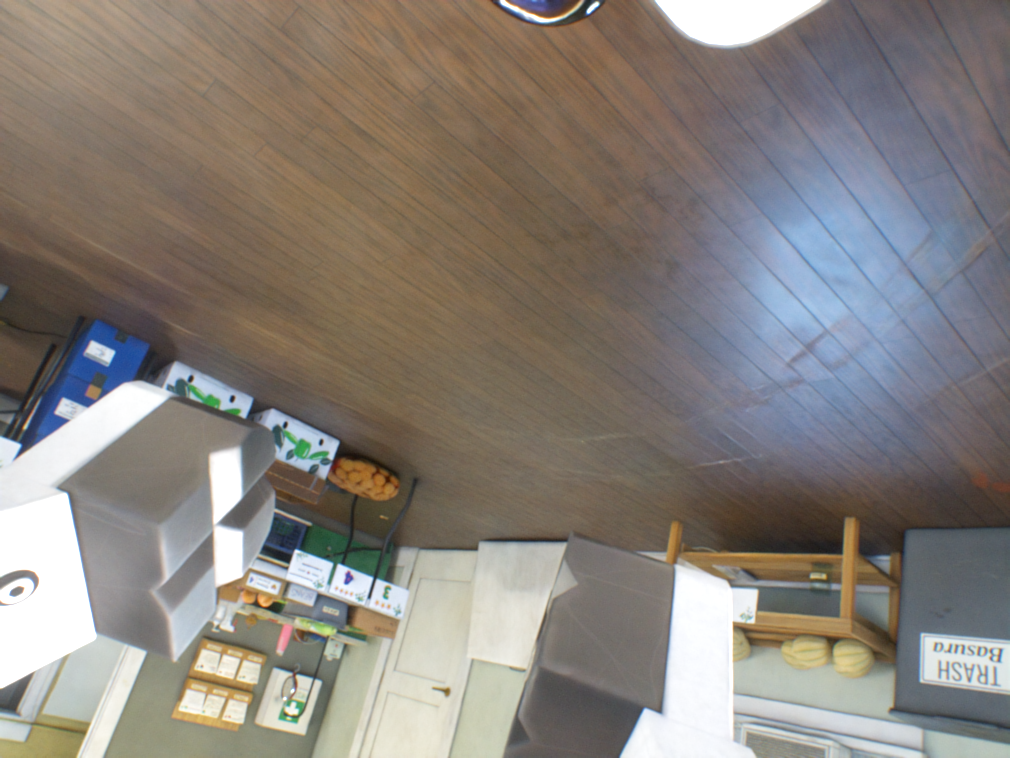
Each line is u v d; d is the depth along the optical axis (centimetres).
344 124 158.2
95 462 6.1
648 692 5.2
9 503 5.5
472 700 473.5
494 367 249.6
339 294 230.2
